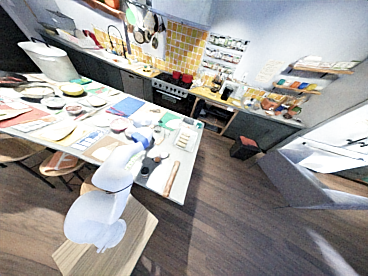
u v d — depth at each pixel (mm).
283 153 1812
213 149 2525
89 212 411
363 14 1793
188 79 2529
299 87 2182
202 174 2038
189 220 1536
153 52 2748
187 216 1561
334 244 1783
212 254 1383
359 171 2423
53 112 1223
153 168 979
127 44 2675
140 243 793
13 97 1269
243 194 1935
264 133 2384
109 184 404
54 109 1254
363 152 2072
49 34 2771
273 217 1801
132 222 851
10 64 2666
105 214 410
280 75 2268
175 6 1718
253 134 2525
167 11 1777
